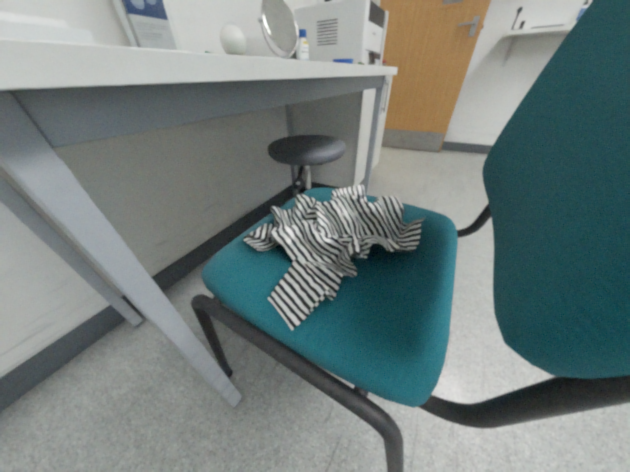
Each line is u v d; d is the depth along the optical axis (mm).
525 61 1810
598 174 120
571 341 97
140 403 582
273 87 366
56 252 532
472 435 516
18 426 549
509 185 245
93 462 494
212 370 434
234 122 965
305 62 363
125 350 698
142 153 695
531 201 178
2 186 437
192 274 964
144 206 743
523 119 289
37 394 605
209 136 880
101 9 534
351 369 240
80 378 635
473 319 757
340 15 937
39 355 608
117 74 168
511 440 507
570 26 1470
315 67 391
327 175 1388
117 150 638
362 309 282
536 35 1690
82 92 180
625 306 81
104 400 590
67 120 177
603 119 143
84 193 195
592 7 242
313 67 386
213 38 785
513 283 144
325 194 557
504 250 183
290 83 400
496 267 187
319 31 1007
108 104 195
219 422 546
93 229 208
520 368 629
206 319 404
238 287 326
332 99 1117
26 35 357
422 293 303
